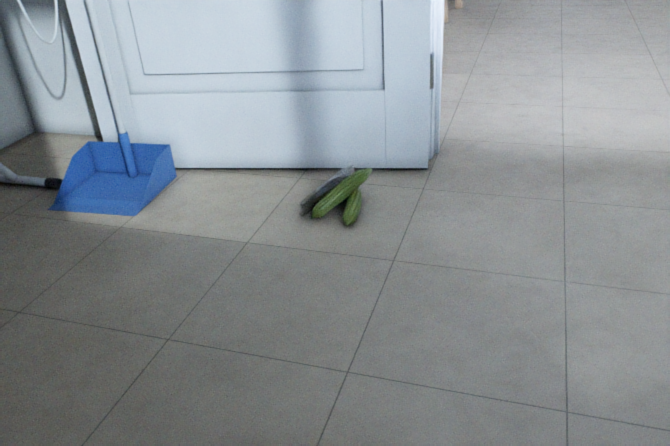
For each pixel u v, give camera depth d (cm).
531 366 95.1
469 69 235.9
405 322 106.2
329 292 115.2
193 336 106.5
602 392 89.6
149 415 91.1
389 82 148.2
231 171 166.3
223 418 89.7
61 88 192.1
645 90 202.5
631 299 107.9
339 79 150.6
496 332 102.5
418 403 89.9
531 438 83.2
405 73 146.6
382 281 117.3
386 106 151.4
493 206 140.3
